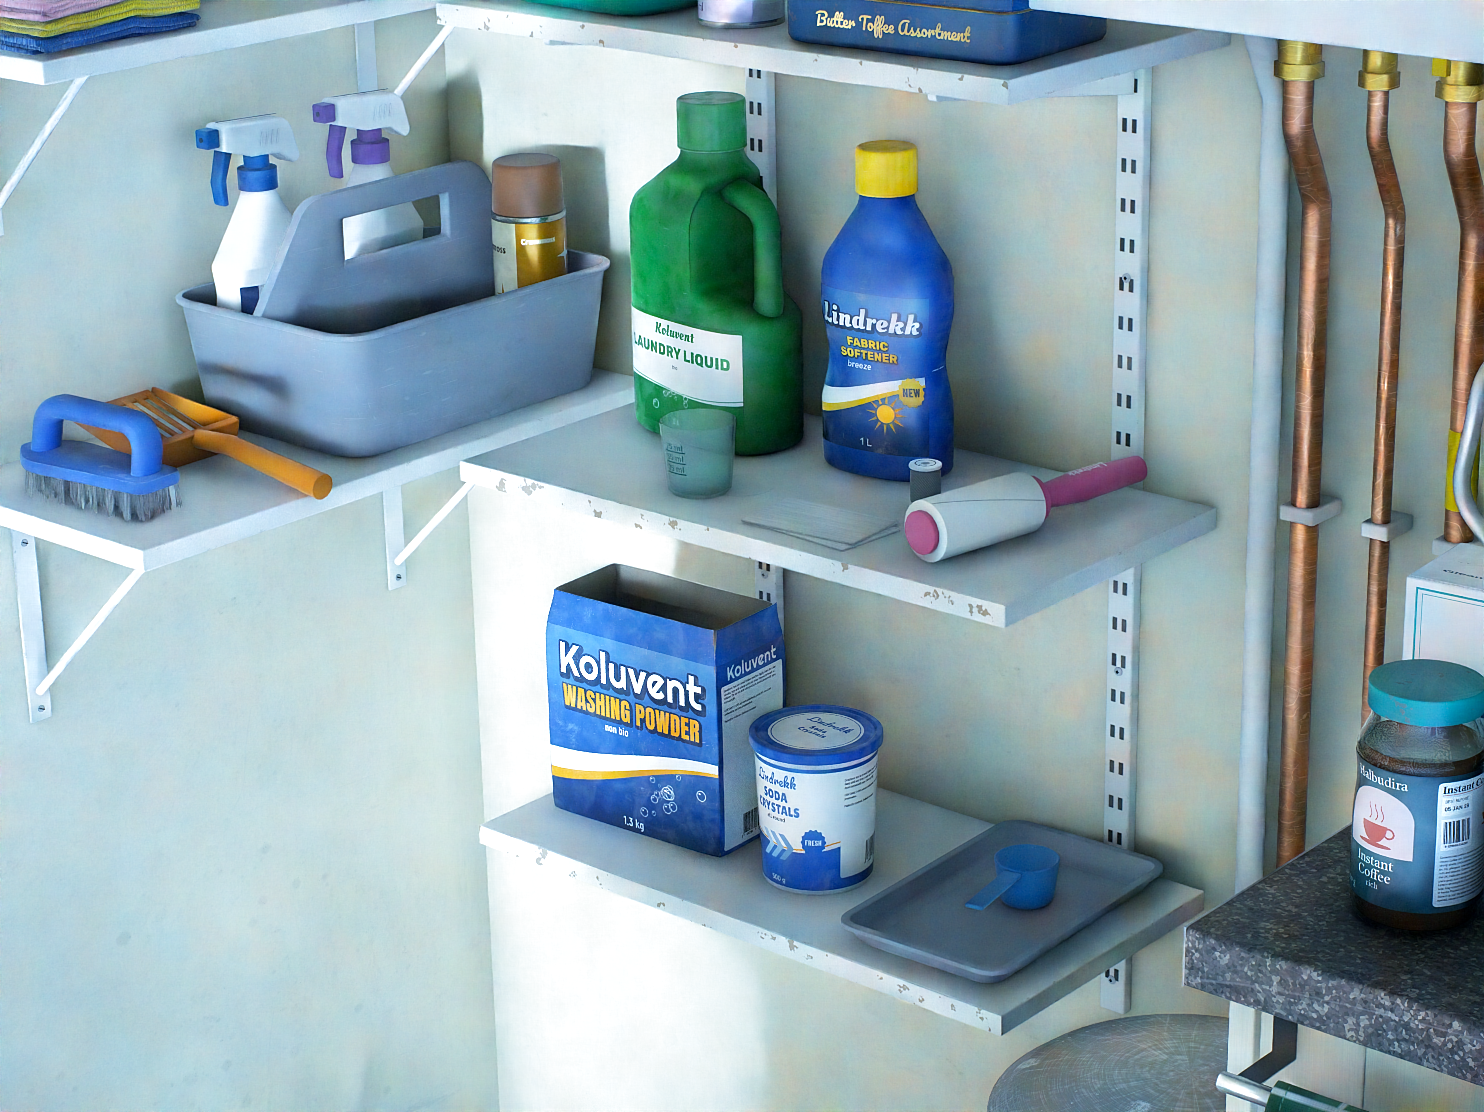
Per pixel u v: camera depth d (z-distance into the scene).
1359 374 2.368
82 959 2.821
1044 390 2.570
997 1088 2.298
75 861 2.792
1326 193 2.301
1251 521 2.427
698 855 2.666
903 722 2.771
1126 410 2.506
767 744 2.564
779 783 2.560
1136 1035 2.322
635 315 2.666
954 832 2.699
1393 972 1.766
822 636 2.808
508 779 3.147
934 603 2.319
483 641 3.116
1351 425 2.385
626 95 2.791
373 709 3.036
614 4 2.410
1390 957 1.784
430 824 3.129
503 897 3.201
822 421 2.581
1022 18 2.183
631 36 2.368
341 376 2.598
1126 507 2.475
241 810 2.931
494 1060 3.276
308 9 2.537
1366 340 2.356
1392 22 1.930
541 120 2.869
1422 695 1.768
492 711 3.135
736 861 2.653
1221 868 2.580
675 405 2.644
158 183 2.707
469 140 2.939
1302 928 1.821
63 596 2.721
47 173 2.616
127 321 2.712
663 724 2.653
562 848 2.685
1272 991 1.795
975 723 2.716
